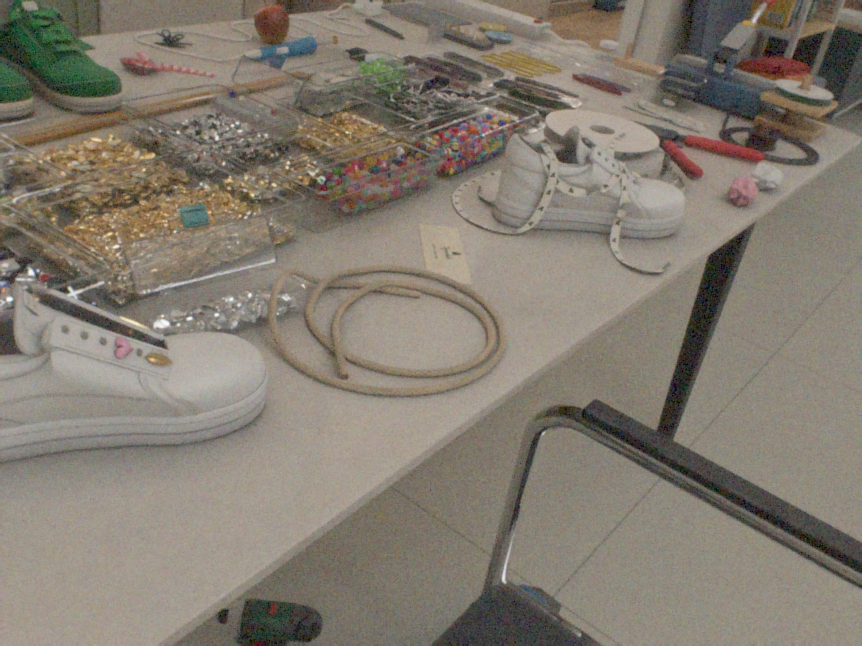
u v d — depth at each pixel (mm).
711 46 3320
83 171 919
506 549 980
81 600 487
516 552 1599
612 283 920
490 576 1009
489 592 918
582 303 872
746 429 2049
